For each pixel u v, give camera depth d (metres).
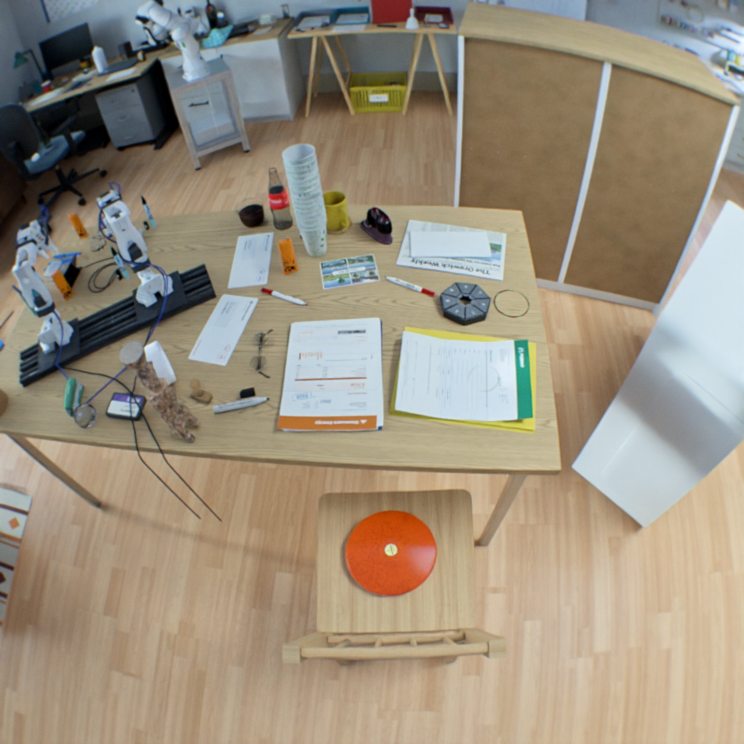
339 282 1.330
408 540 1.198
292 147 1.150
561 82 1.371
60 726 1.314
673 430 1.193
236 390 1.172
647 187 1.592
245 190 2.867
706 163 1.389
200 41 2.719
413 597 1.158
